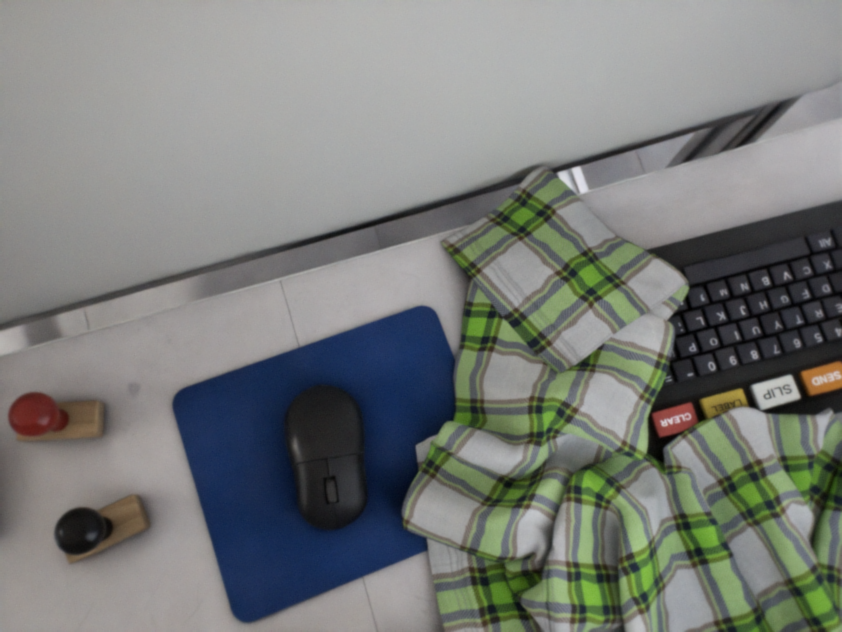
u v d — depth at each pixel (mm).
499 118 576
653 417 628
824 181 715
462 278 673
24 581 594
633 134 701
